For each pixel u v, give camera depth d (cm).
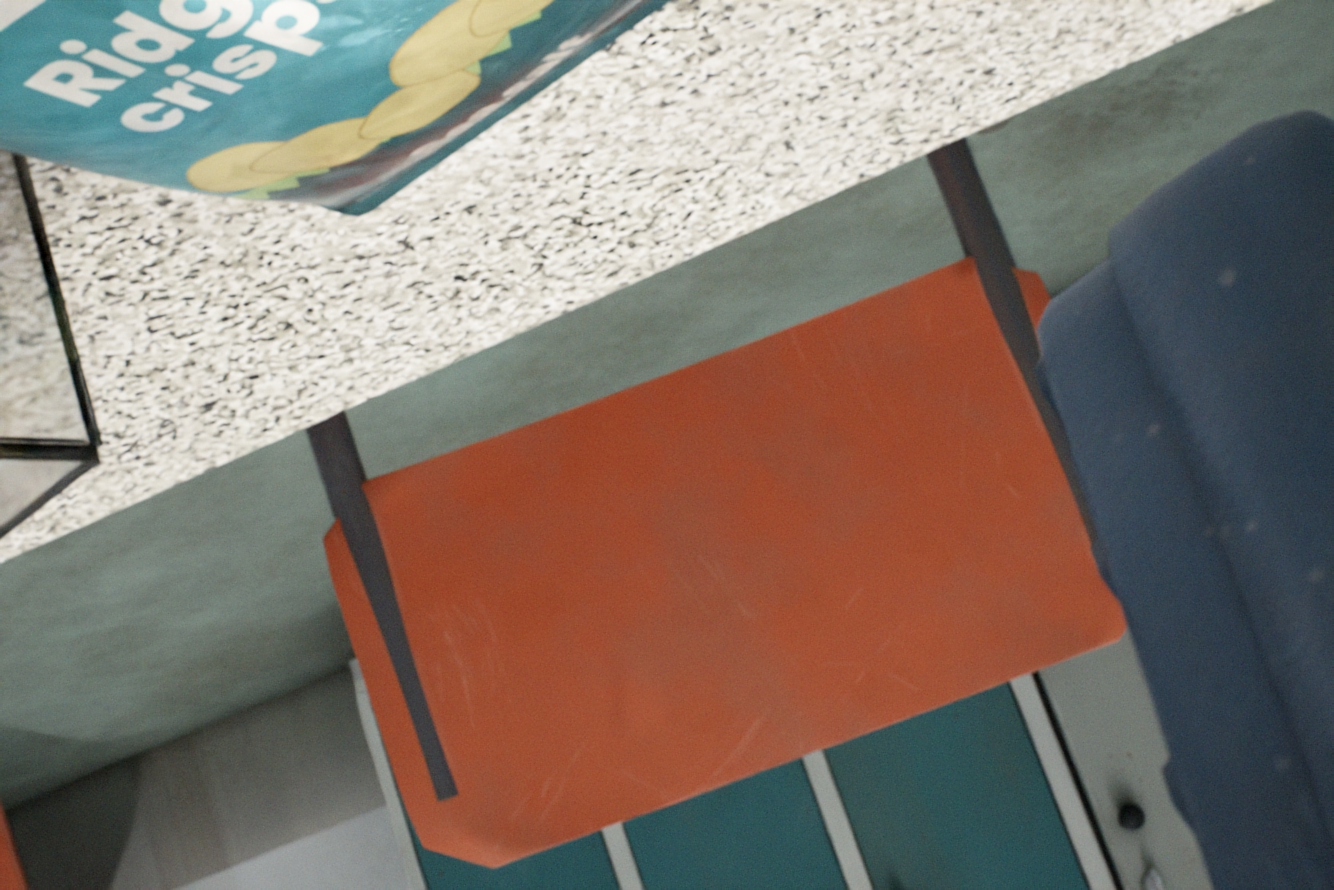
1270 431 5.8
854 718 112.6
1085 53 66.3
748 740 113.0
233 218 58.4
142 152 45.7
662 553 114.7
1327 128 6.6
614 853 320.5
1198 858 291.5
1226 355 6.0
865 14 59.5
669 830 319.0
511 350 280.2
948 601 112.7
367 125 47.2
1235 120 288.8
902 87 64.4
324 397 71.4
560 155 61.2
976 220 114.7
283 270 62.2
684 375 116.4
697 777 112.9
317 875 381.2
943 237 293.0
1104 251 318.5
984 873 305.4
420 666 114.3
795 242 278.1
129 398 66.6
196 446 71.7
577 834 112.6
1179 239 6.5
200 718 387.4
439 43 45.1
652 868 318.5
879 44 61.4
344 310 65.9
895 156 68.7
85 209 55.5
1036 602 112.1
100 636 329.8
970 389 114.0
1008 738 308.4
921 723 312.2
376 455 298.5
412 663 114.2
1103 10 64.0
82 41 41.5
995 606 112.4
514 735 113.6
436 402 288.1
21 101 42.8
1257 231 6.3
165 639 341.1
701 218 68.2
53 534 74.6
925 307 115.0
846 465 114.4
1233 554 5.6
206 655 355.3
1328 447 5.6
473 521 115.7
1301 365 5.8
